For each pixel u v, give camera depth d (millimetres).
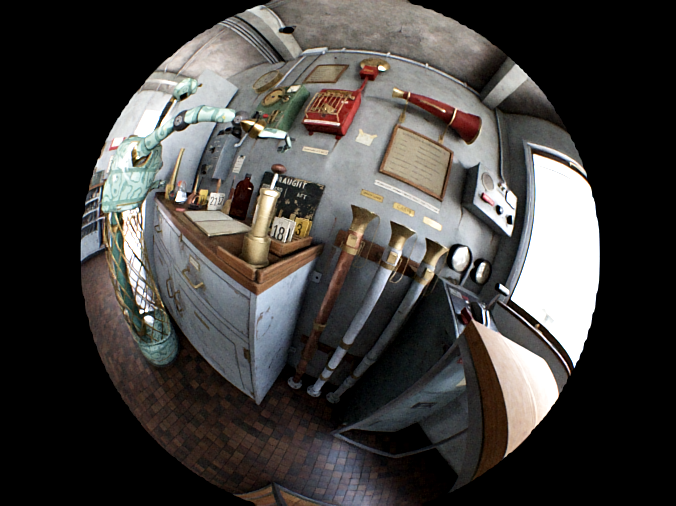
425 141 497
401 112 484
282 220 424
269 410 510
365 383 700
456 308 394
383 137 539
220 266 283
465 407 292
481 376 101
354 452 339
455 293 460
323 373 687
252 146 656
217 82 309
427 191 542
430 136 487
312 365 859
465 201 483
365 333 731
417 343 486
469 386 109
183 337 585
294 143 616
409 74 379
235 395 491
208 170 613
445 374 313
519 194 355
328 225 664
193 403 243
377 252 634
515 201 342
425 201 564
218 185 608
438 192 539
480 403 62
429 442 297
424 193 558
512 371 66
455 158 483
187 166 632
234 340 361
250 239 299
